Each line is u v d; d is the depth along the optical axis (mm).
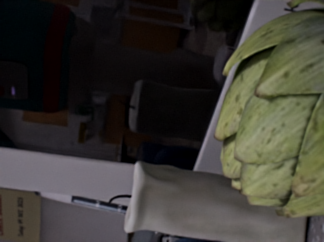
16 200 974
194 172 279
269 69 149
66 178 330
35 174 326
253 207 265
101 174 329
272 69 148
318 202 158
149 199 257
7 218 1014
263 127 153
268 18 251
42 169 323
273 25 167
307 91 139
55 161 318
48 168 323
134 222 258
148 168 270
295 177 147
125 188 340
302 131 145
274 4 246
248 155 161
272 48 163
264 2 245
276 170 161
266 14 250
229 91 181
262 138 154
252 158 161
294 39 149
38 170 323
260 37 166
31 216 1013
